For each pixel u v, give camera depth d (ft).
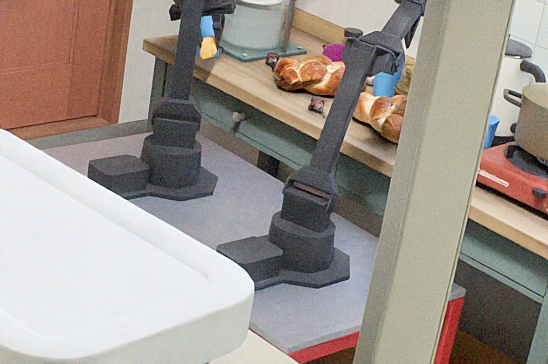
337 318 7.748
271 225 8.223
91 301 1.373
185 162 9.003
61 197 1.597
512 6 1.376
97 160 8.900
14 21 11.501
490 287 10.613
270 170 12.056
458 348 10.228
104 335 1.303
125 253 1.487
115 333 1.311
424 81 1.479
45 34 11.797
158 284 1.431
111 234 1.526
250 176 9.526
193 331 1.368
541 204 8.420
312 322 7.655
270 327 7.523
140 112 12.643
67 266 1.436
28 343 1.265
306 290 8.017
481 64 1.376
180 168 8.996
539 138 8.532
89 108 12.455
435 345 1.533
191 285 1.441
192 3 8.575
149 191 8.931
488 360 10.039
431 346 1.526
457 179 1.427
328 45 10.528
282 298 7.873
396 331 1.461
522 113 8.665
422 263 1.443
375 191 9.223
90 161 8.866
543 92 8.643
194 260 1.489
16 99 11.811
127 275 1.439
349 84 8.170
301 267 8.151
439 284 1.485
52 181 1.631
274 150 9.901
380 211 9.224
